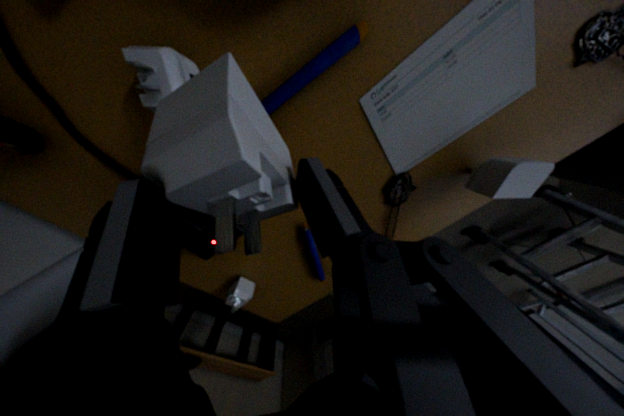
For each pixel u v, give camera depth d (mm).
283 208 61
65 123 157
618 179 492
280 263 278
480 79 148
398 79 147
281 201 59
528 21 128
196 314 1666
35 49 132
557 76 148
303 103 157
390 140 175
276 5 123
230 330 1801
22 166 183
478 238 1125
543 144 181
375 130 170
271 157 50
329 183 54
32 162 181
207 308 1682
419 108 160
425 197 215
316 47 136
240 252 263
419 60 140
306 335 1987
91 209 215
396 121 165
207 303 1631
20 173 187
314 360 1675
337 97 155
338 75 146
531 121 168
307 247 259
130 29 128
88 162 183
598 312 725
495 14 126
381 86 150
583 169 550
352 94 154
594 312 732
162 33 129
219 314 1750
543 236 1235
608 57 140
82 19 124
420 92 153
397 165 190
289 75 146
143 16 124
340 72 145
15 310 74
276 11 125
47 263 242
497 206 1080
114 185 198
